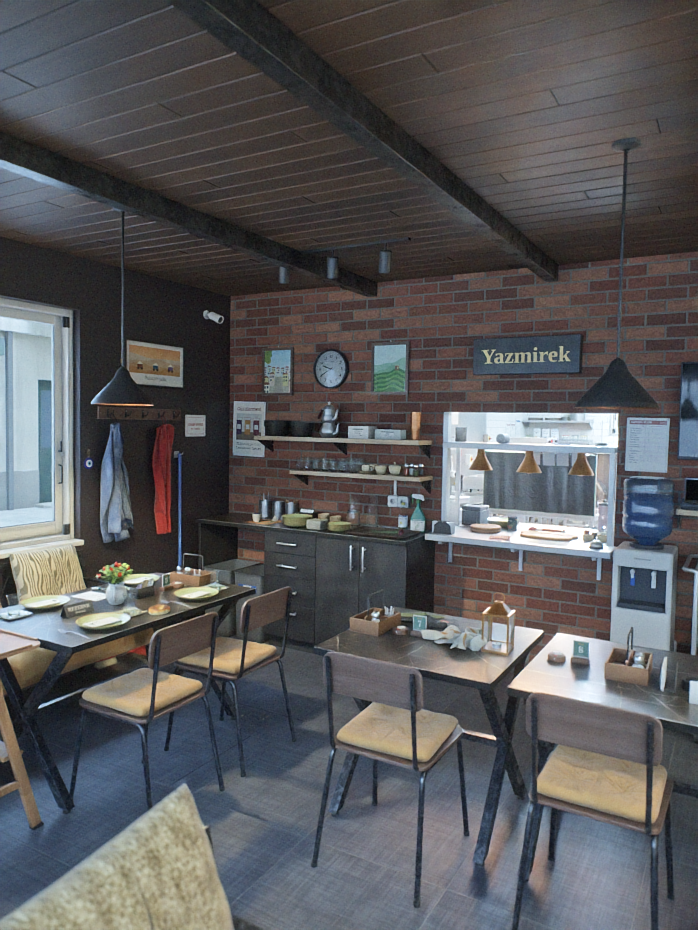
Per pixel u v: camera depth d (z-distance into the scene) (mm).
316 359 5322
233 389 5780
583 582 4438
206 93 2208
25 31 1873
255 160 2764
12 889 2439
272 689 4313
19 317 4232
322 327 5332
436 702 4155
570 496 6751
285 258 4074
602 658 2763
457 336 4798
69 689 4255
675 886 2518
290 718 3606
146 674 3195
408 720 2737
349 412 5244
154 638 2746
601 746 2112
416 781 3229
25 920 1014
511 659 2732
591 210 3322
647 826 2064
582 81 2095
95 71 2081
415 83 2119
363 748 2582
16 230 3856
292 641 5082
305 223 3627
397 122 2401
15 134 2553
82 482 4554
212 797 3060
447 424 4938
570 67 2009
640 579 3956
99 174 2903
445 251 4152
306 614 4928
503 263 4430
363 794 3107
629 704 2306
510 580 4671
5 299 4098
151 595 3618
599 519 4910
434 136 2505
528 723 2219
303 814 2940
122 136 2554
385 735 2597
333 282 4608
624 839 2801
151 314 5016
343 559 4760
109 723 3788
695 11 1730
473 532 4809
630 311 4239
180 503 5282
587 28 1812
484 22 1793
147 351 4982
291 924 2293
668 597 3791
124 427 4841
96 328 4600
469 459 8963
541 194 3107
